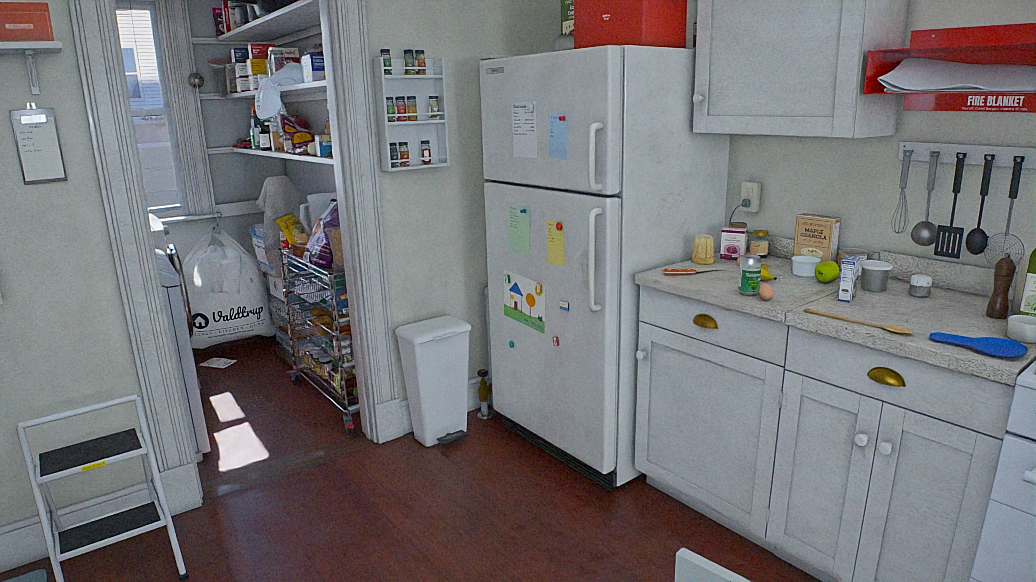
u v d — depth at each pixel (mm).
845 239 2305
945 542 1647
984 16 1822
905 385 1653
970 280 1983
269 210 3614
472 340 3259
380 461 2870
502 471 2768
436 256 3024
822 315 1828
